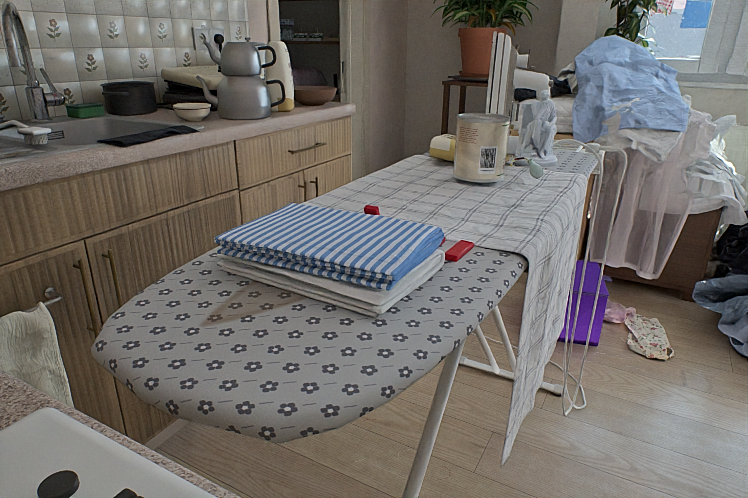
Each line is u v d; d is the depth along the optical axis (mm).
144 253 1307
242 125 1502
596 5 2838
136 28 1789
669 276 2474
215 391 415
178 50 1956
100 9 1666
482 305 562
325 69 3981
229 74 1549
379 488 1425
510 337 2158
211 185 1465
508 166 1161
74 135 1528
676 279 2464
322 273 553
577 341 2111
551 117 1163
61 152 1102
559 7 3077
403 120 3784
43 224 1073
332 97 1939
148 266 1326
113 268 1199
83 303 1186
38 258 1077
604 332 2204
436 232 638
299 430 393
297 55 4062
